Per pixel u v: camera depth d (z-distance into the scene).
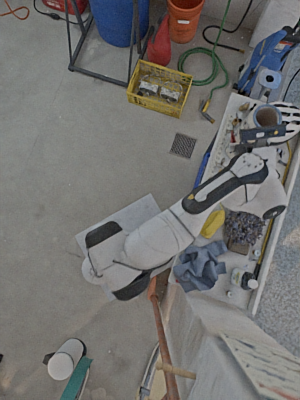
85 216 2.171
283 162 1.277
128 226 1.373
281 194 0.714
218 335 0.707
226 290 1.214
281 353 0.683
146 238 0.608
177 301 1.335
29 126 2.276
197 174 2.183
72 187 2.203
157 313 1.232
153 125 2.265
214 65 2.310
